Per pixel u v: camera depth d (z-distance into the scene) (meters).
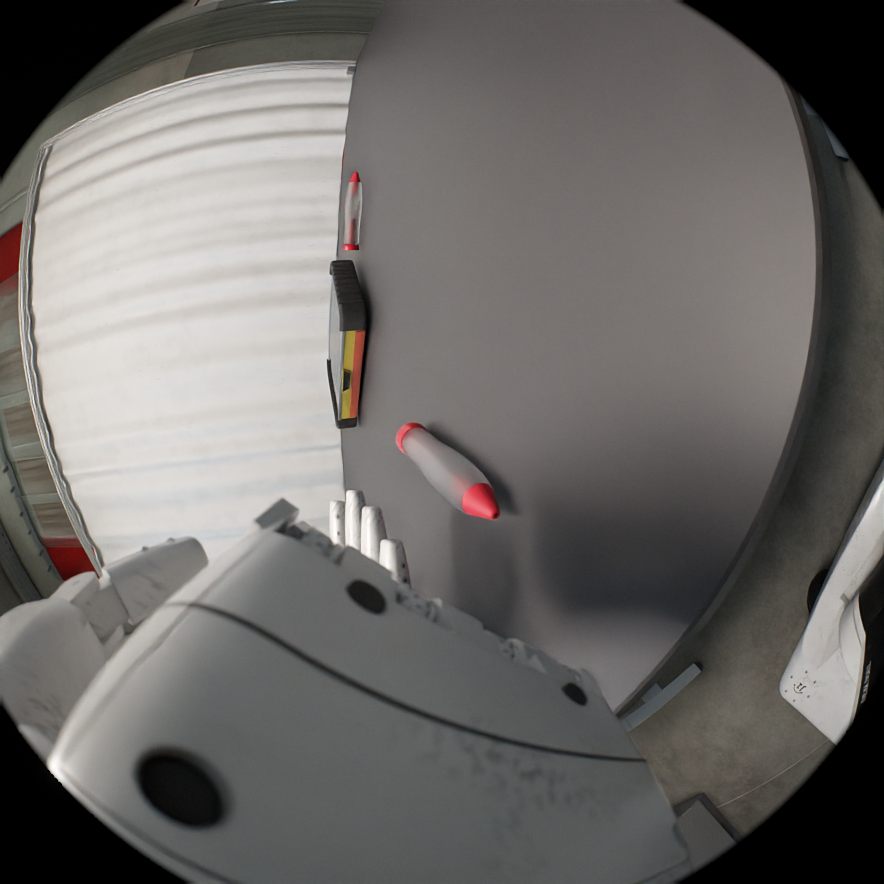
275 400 0.810
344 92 0.520
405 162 0.241
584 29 0.051
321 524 0.992
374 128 0.331
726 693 0.582
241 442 0.811
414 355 0.270
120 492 0.717
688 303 0.068
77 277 0.467
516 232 0.129
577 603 0.120
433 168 0.192
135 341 0.611
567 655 0.125
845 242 0.237
